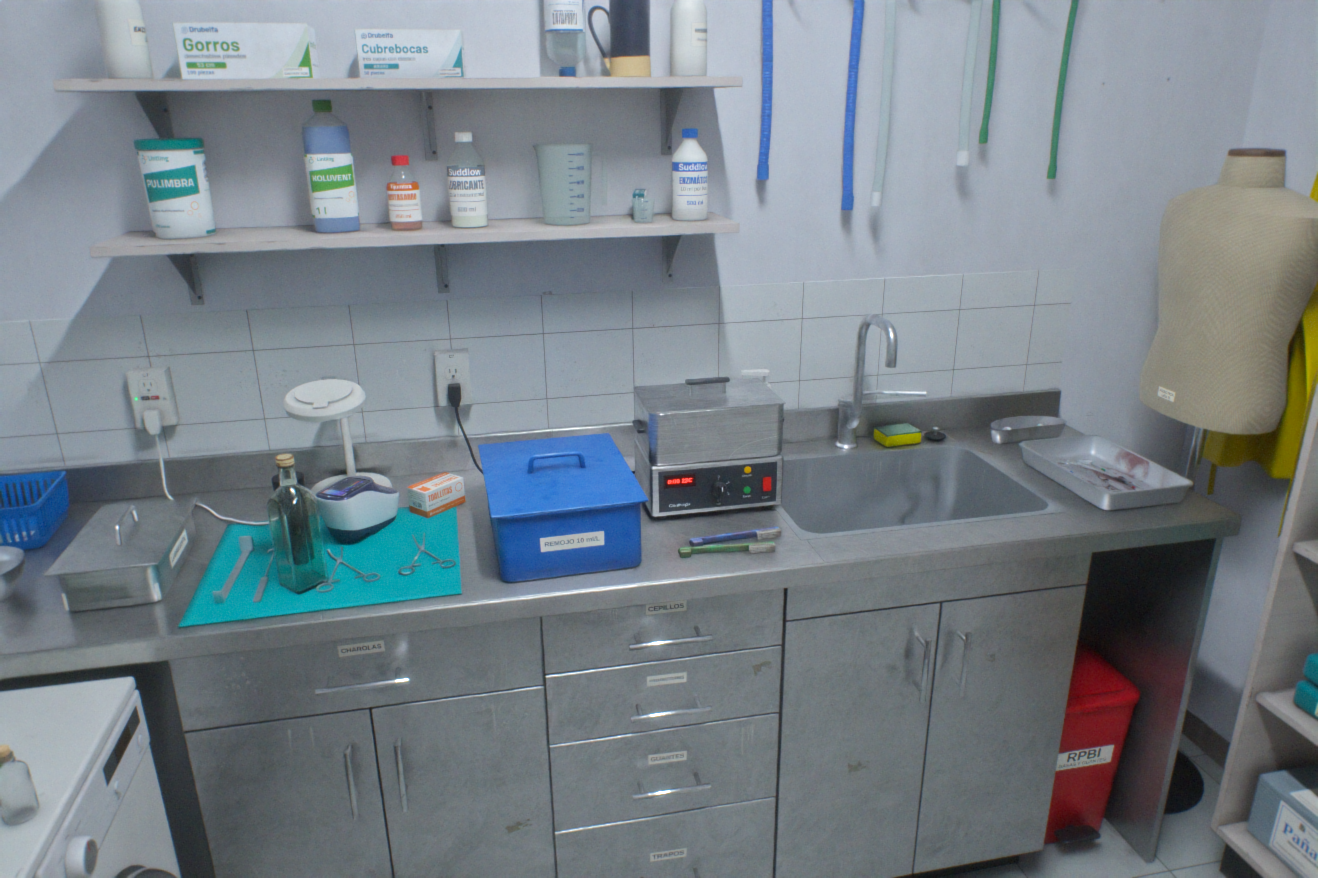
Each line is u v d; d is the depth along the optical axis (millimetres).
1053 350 2326
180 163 1644
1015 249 2214
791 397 2217
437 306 1972
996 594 1807
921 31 1996
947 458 2215
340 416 1661
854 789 1890
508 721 1663
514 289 1997
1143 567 2087
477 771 1684
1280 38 2122
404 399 2024
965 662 1784
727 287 2093
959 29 2012
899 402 2270
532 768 1707
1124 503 1847
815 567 1653
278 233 1748
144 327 1865
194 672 1507
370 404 2012
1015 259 2223
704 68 1789
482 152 1891
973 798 1969
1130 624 2145
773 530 1752
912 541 1733
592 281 2027
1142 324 2359
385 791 1658
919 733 1876
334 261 1902
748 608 1690
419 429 2053
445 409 2050
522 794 1722
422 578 1609
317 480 2028
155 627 1472
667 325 2093
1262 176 1888
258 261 1871
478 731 1657
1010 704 1902
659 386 1902
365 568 1645
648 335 2092
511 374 2055
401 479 2044
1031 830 2038
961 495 2221
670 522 1822
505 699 1646
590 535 1599
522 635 1611
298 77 1632
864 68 1997
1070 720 2073
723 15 1901
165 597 1561
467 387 2004
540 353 2053
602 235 1780
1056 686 1912
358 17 1765
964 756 1923
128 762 1380
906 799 1929
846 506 2201
